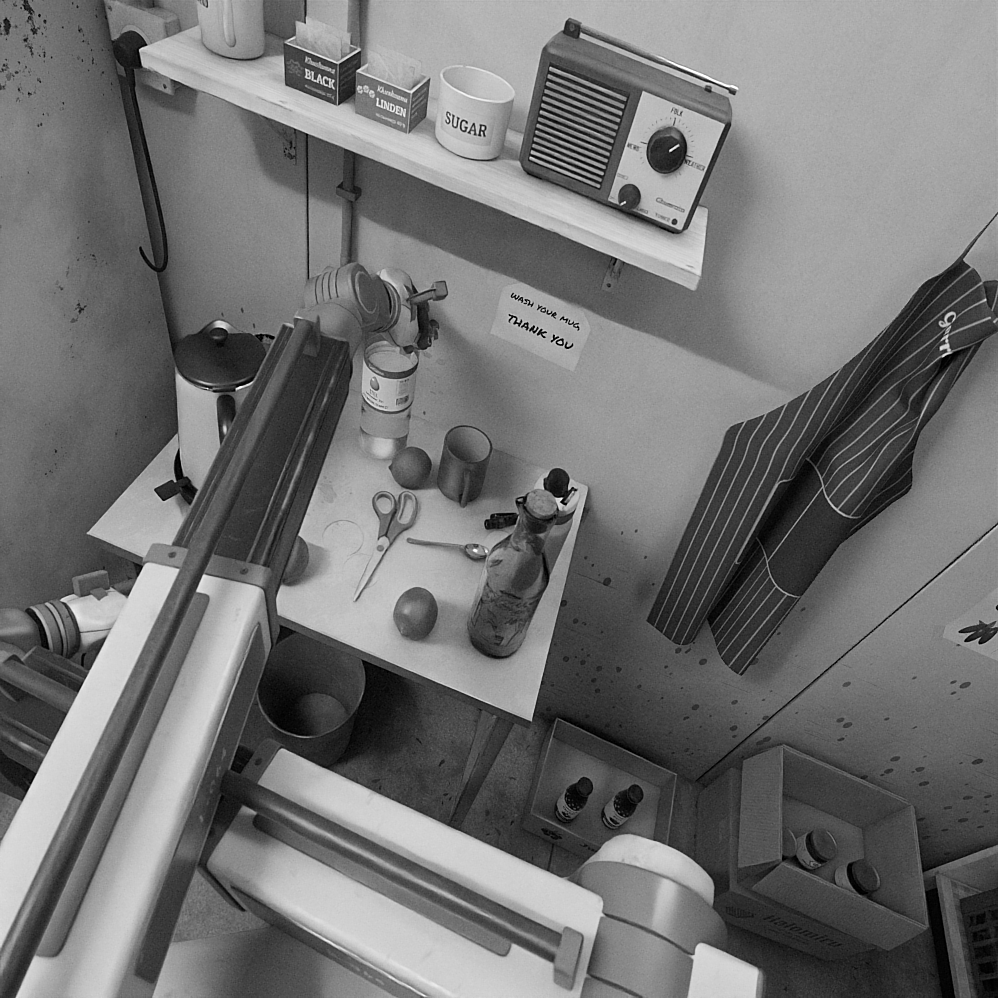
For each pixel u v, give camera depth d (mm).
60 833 310
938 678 1263
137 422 1180
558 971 343
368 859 386
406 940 380
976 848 1637
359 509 1029
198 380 816
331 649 1566
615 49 733
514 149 781
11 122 756
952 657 1215
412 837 421
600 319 962
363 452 1103
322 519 1001
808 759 1498
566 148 705
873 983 1606
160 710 379
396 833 423
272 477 509
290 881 405
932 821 1611
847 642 1270
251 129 918
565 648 1558
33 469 968
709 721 1594
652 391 1018
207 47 741
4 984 274
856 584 1164
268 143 925
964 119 686
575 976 359
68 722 366
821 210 782
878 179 744
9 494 937
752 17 680
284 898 399
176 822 352
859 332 866
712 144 663
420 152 716
